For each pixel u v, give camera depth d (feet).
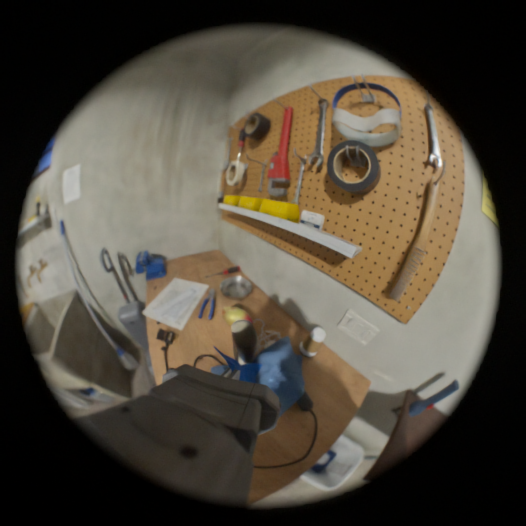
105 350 1.576
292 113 0.790
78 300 1.191
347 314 1.066
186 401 0.178
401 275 0.572
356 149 0.505
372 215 0.708
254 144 1.405
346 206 0.851
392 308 0.679
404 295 0.595
